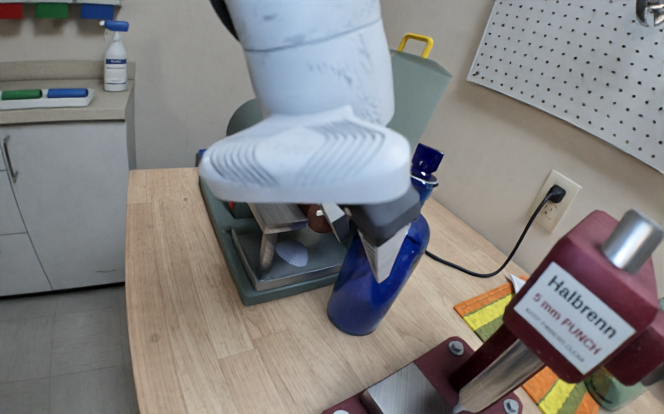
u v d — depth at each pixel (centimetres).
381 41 11.9
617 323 8.8
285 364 26.7
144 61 105.3
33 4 65.8
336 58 10.8
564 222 48.2
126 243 33.4
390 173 9.6
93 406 69.5
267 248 30.0
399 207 15.7
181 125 131.6
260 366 25.7
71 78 89.0
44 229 77.4
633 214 9.2
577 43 39.9
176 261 33.9
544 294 11.7
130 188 43.3
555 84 45.1
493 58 55.0
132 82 100.7
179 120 129.6
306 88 11.5
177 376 22.1
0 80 70.5
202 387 22.0
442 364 28.5
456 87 66.1
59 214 78.7
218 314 29.4
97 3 74.3
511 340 21.1
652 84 30.7
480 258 54.4
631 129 35.0
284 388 24.4
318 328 31.7
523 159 54.6
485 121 61.0
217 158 11.4
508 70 52.7
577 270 10.4
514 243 57.6
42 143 64.9
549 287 11.5
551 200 46.9
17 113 54.9
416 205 16.1
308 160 10.1
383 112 13.8
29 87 71.7
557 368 10.9
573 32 40.0
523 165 54.7
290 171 10.3
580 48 39.7
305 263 37.2
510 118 55.9
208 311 29.4
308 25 9.7
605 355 9.0
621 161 38.3
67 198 78.1
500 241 60.4
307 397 24.2
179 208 43.0
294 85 11.5
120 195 89.5
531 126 52.2
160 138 129.1
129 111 88.9
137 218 38.0
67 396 67.7
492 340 22.7
